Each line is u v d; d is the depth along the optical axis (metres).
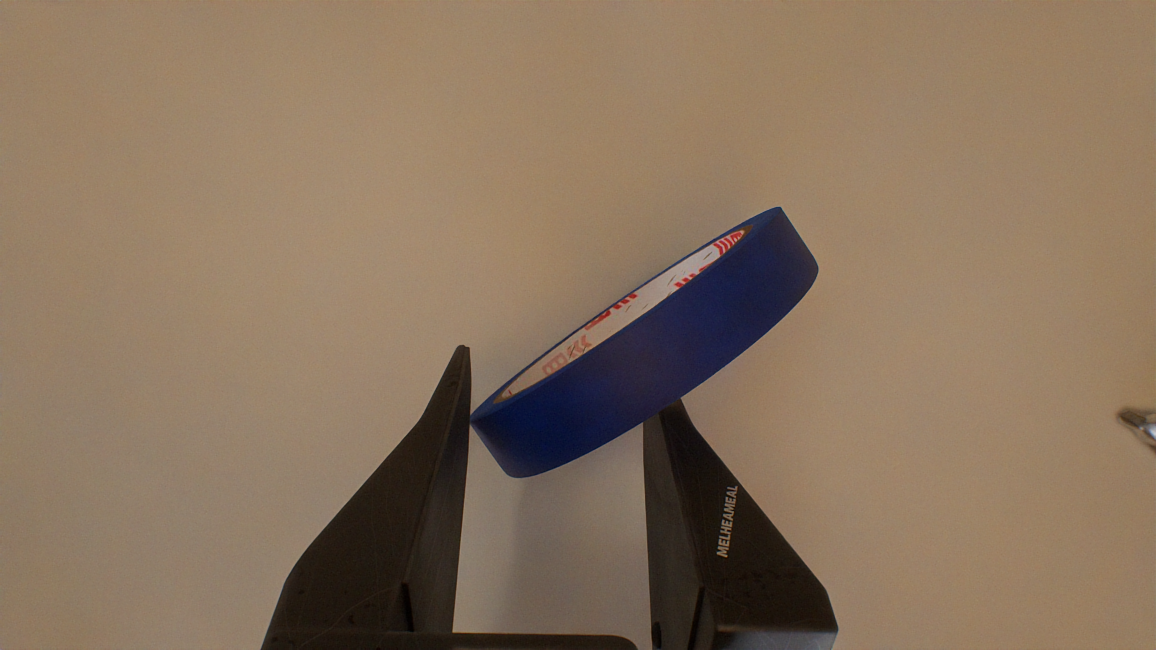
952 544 0.266
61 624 0.261
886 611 0.267
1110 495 0.266
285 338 0.256
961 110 0.256
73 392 0.255
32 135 0.249
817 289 0.259
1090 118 0.257
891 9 0.253
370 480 0.152
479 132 0.253
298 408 0.257
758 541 0.142
